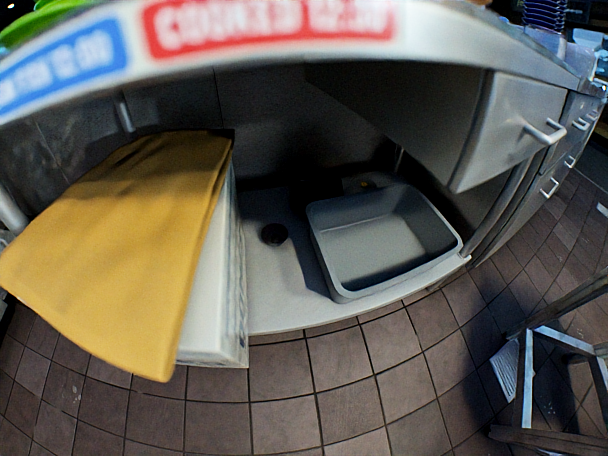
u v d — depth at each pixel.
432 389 0.189
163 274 0.171
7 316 0.504
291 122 0.767
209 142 0.415
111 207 0.250
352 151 0.838
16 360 0.343
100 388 0.372
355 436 0.172
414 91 0.172
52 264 0.166
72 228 0.213
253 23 0.069
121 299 0.147
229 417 0.322
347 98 0.327
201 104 0.727
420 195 0.513
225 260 0.236
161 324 0.130
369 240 0.559
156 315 0.136
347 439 0.172
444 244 0.389
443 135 0.141
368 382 0.327
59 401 0.265
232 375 0.455
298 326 0.400
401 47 0.071
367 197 0.583
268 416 0.313
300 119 0.761
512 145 0.102
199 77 0.677
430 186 0.657
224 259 0.231
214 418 0.320
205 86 0.694
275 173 0.889
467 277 0.460
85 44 0.070
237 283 0.315
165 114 0.743
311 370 0.428
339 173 0.900
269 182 0.915
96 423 0.237
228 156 0.400
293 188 0.721
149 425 0.279
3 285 0.140
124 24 0.067
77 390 0.337
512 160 0.114
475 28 0.058
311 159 0.856
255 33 0.071
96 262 0.177
